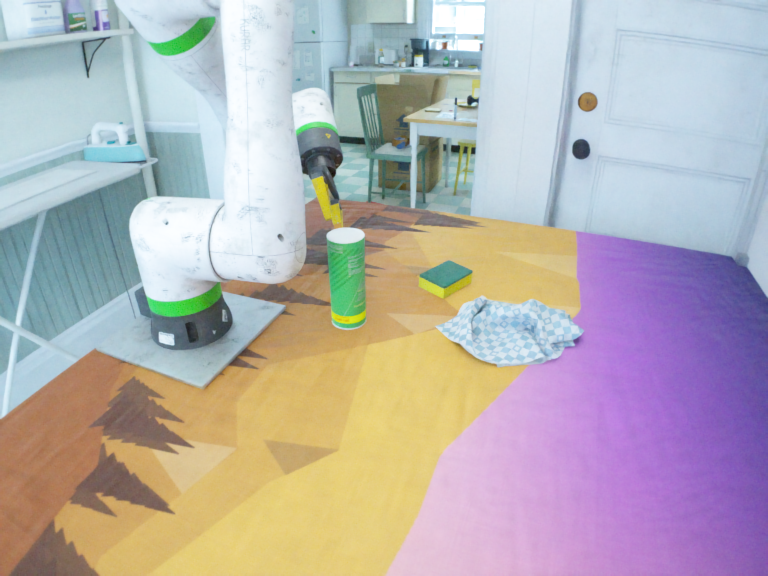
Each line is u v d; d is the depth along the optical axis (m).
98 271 1.806
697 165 1.265
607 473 0.571
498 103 1.318
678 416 0.652
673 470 0.565
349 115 5.412
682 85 1.194
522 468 0.586
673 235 1.395
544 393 0.712
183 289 0.757
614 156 1.349
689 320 0.883
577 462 0.590
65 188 1.241
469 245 1.203
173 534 0.498
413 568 0.470
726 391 0.693
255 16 0.567
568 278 1.043
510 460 0.599
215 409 0.685
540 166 1.356
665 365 0.761
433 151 3.835
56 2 1.225
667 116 1.249
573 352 0.802
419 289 1.003
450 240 1.231
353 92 5.262
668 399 0.686
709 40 1.101
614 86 1.269
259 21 0.571
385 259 1.132
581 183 1.427
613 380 0.733
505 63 1.258
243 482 0.569
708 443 0.600
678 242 1.398
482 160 1.565
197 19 0.666
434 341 0.838
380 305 0.947
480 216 1.520
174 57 0.705
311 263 1.116
